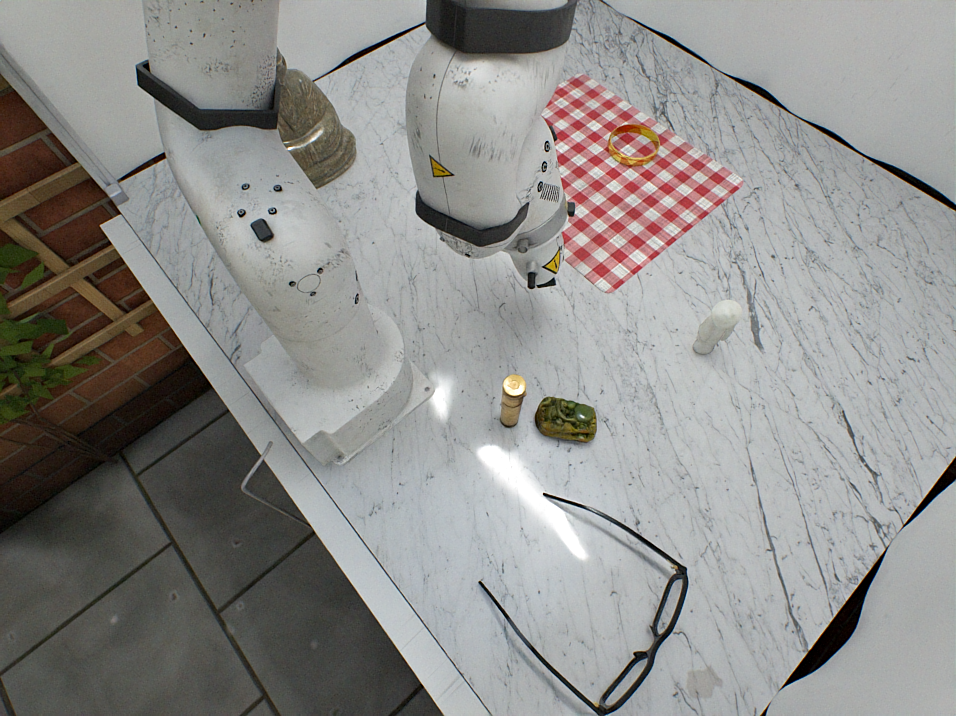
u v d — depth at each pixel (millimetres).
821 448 534
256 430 550
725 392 562
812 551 489
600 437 541
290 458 537
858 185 694
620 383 568
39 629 1251
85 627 1252
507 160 325
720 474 523
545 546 493
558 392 564
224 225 319
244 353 588
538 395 562
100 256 1008
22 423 1138
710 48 795
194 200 340
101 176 671
